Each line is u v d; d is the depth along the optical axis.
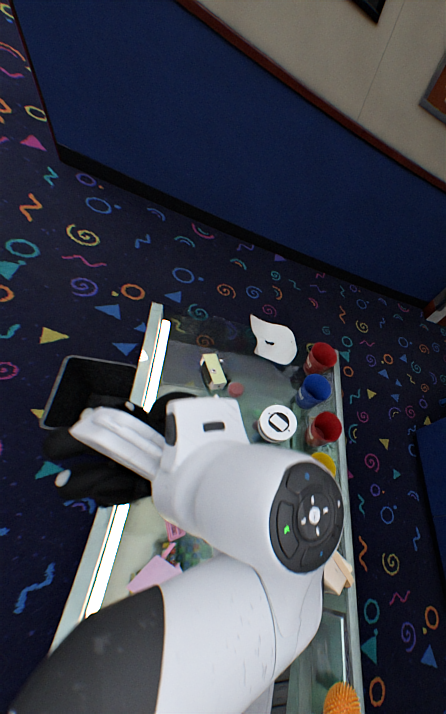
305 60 1.621
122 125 1.813
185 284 2.005
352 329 2.588
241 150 1.904
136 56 1.603
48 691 0.171
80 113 1.778
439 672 1.804
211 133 1.836
